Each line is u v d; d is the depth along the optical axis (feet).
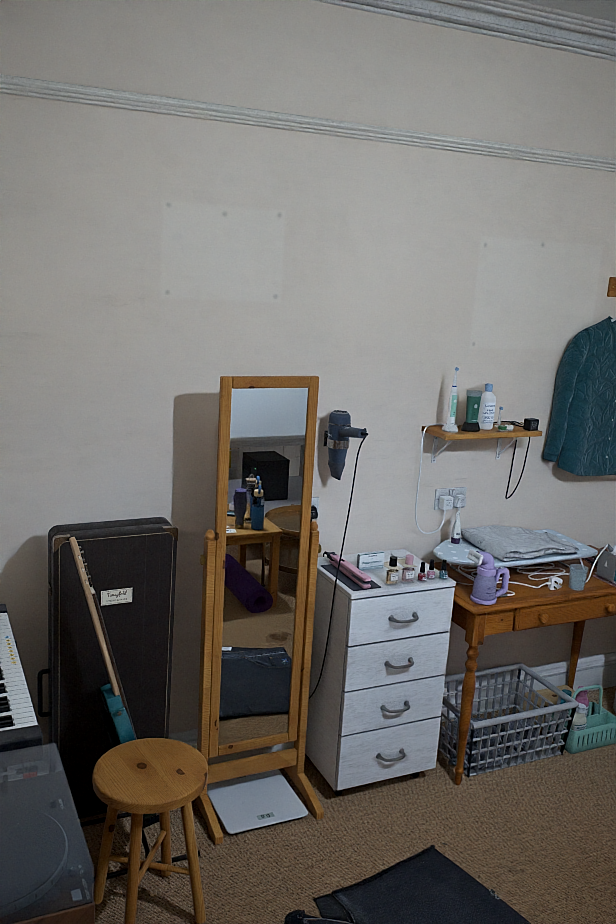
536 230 10.809
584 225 11.105
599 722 11.905
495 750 10.813
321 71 9.154
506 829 9.817
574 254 11.149
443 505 11.047
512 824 9.912
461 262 10.458
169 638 9.357
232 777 9.893
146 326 9.021
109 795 7.454
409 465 10.854
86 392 8.922
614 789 10.707
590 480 12.230
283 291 9.573
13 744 6.347
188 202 8.894
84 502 9.195
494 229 10.543
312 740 10.480
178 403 9.372
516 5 9.433
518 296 10.936
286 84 9.029
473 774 10.785
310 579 9.649
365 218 9.780
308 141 9.279
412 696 10.072
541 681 11.733
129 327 8.948
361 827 9.697
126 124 8.456
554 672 12.770
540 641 12.583
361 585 9.535
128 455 9.275
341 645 9.633
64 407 8.864
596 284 11.422
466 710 10.312
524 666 12.087
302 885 8.748
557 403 11.357
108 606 8.923
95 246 8.610
